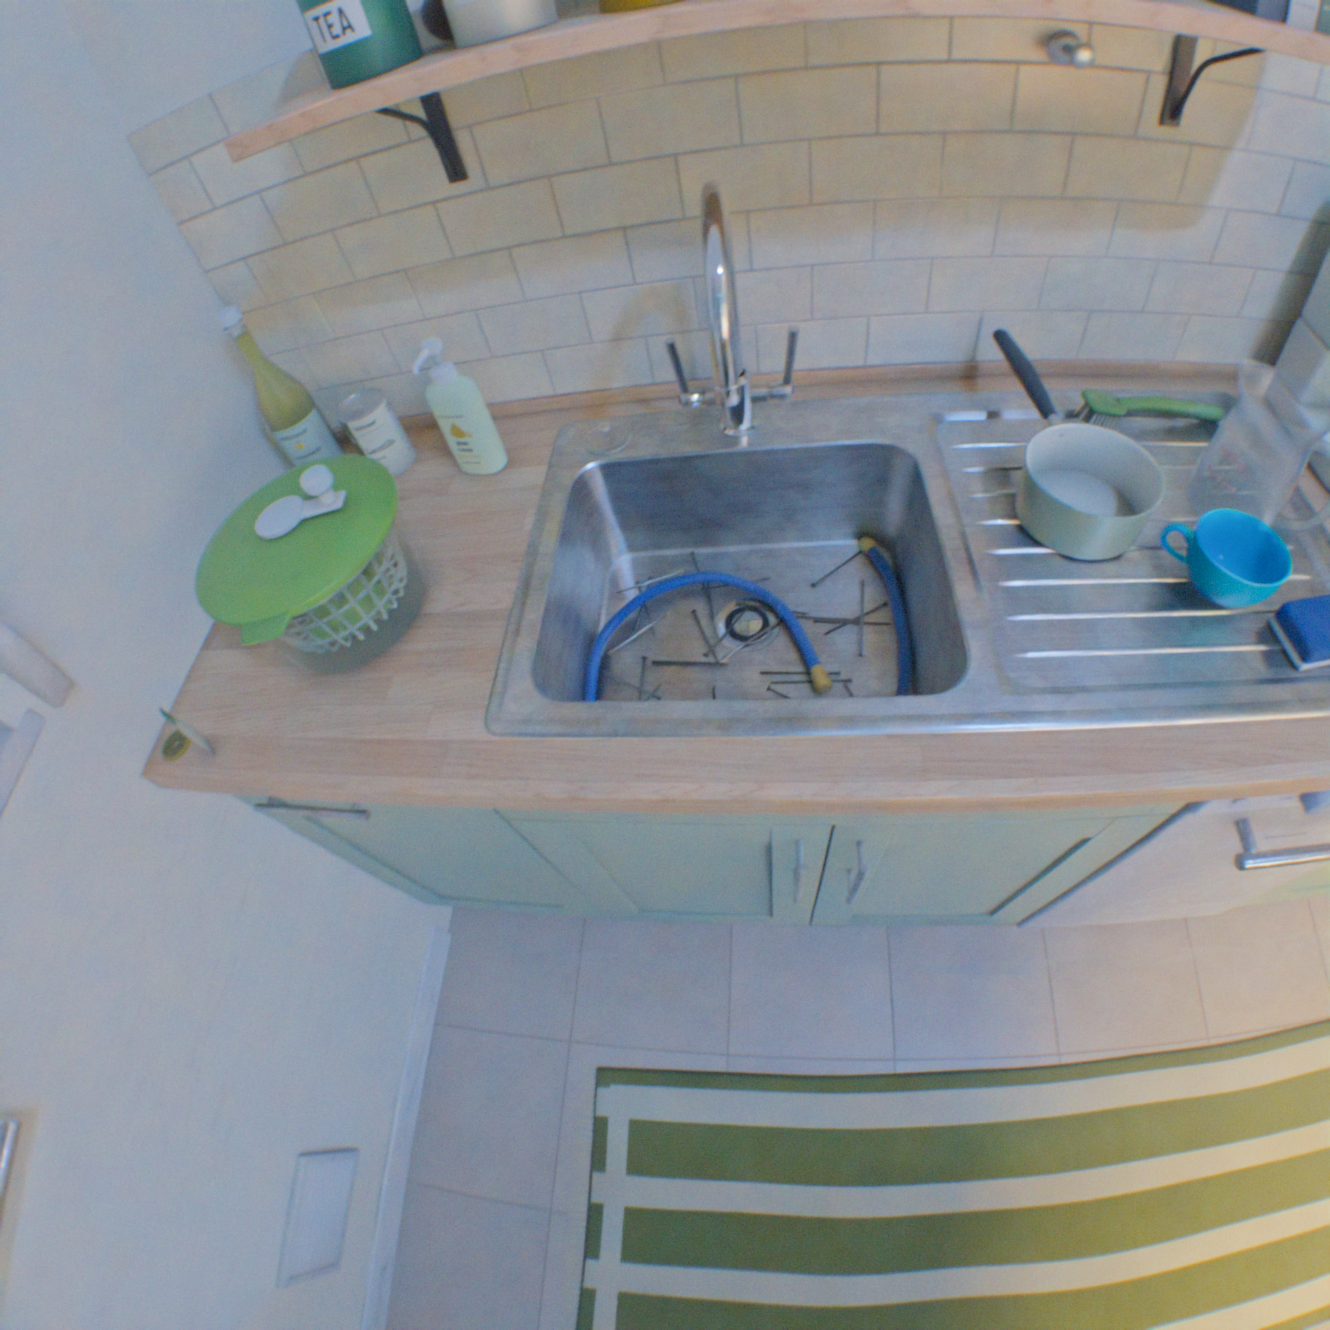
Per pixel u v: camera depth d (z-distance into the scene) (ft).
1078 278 2.286
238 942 2.719
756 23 1.262
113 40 1.675
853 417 2.682
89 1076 1.853
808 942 4.243
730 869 3.020
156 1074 2.150
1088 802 1.698
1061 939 3.905
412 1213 3.605
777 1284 3.092
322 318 2.753
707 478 2.822
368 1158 3.433
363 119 2.031
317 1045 3.161
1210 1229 2.657
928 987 3.928
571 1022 4.206
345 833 3.149
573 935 4.550
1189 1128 3.041
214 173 2.165
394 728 2.190
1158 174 1.874
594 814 2.435
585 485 2.844
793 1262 3.151
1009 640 1.972
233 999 2.638
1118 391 2.516
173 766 2.275
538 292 2.620
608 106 1.992
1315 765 1.515
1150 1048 3.387
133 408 2.250
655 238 2.394
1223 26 1.008
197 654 2.605
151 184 2.175
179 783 2.289
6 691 1.754
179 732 2.359
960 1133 3.384
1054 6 1.103
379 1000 3.776
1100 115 1.763
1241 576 1.875
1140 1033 3.454
